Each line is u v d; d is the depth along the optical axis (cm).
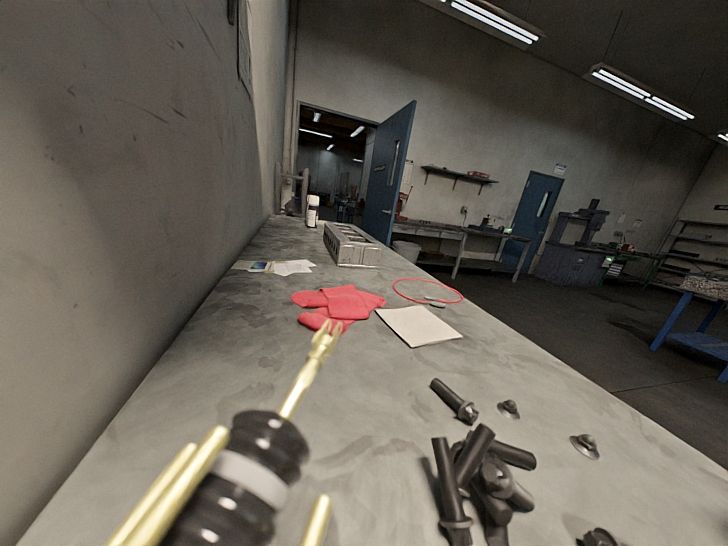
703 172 602.7
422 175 410.6
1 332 14.9
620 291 542.8
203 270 49.6
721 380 224.2
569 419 33.1
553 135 453.4
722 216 572.6
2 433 15.3
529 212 502.3
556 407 34.9
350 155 1923.6
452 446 25.3
